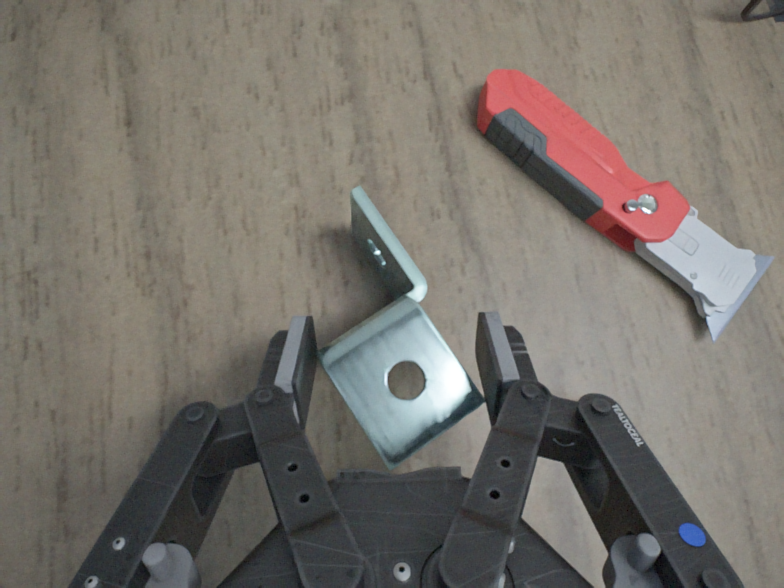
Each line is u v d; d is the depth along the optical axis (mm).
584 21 277
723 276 235
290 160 247
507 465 115
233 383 223
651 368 238
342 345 168
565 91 267
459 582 89
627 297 244
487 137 256
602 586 216
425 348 168
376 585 97
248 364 225
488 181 252
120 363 221
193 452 124
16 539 203
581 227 251
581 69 270
